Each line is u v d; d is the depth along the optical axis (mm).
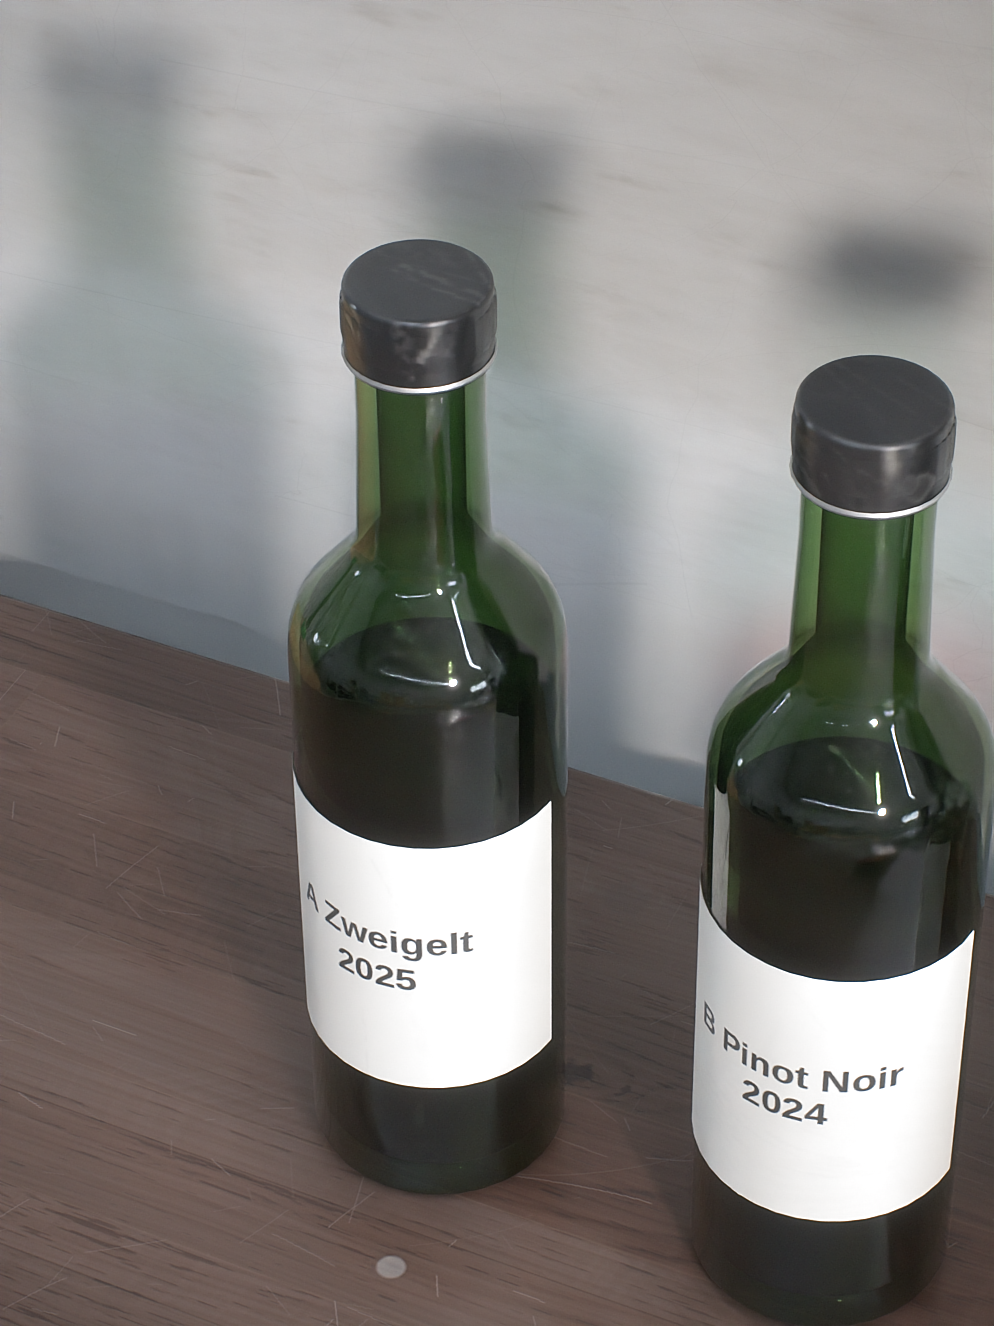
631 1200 928
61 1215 925
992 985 984
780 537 1020
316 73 995
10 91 1045
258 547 1109
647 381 1008
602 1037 971
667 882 1016
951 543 995
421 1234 920
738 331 985
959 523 990
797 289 968
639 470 1028
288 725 1066
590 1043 969
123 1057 966
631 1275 909
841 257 956
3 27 1032
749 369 990
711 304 983
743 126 945
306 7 983
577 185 979
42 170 1058
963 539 993
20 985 987
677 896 1011
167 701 1075
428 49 974
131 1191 931
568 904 1009
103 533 1135
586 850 1026
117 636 1097
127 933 1002
